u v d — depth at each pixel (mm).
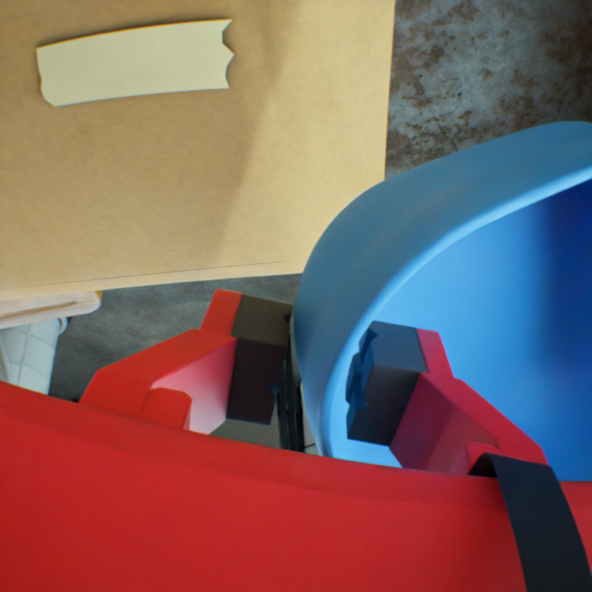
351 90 171
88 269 224
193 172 180
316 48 148
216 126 163
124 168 175
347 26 148
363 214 80
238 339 82
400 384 85
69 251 212
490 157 78
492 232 114
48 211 190
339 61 158
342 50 155
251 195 191
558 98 1155
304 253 227
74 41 128
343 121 180
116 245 211
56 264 219
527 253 121
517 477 50
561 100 1159
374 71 170
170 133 164
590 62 1034
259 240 214
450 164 81
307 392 77
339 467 50
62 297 689
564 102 1164
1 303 694
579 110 1180
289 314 92
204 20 130
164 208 194
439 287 118
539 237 119
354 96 174
